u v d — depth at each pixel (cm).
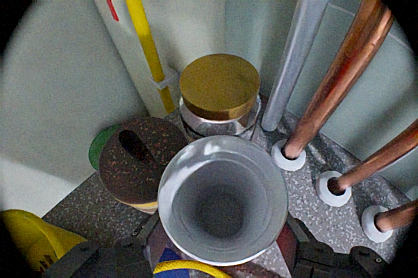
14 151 65.1
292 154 21.8
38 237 19.4
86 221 21.3
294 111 26.8
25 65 53.0
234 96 13.9
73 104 74.5
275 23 20.1
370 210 19.4
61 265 6.6
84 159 96.0
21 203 79.4
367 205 20.4
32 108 62.6
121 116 97.8
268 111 23.1
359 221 19.6
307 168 23.2
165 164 16.4
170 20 35.2
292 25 14.2
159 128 18.3
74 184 100.5
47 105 66.5
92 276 7.5
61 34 56.2
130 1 29.5
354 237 18.8
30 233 18.2
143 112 107.8
